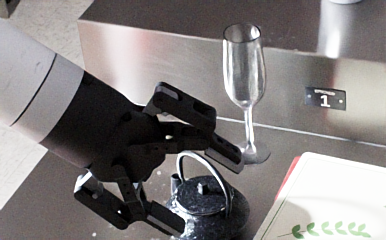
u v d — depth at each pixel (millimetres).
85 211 1575
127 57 1723
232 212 1471
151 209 999
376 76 1563
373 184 1553
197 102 950
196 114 933
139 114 942
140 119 941
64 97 914
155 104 930
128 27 1688
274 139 1670
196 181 1506
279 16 1673
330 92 1609
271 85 1646
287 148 1650
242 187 1587
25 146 3225
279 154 1640
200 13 1700
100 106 926
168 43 1674
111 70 1753
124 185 972
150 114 945
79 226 1550
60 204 1592
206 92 1704
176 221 1010
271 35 1633
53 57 926
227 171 1619
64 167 1660
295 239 1477
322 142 1654
